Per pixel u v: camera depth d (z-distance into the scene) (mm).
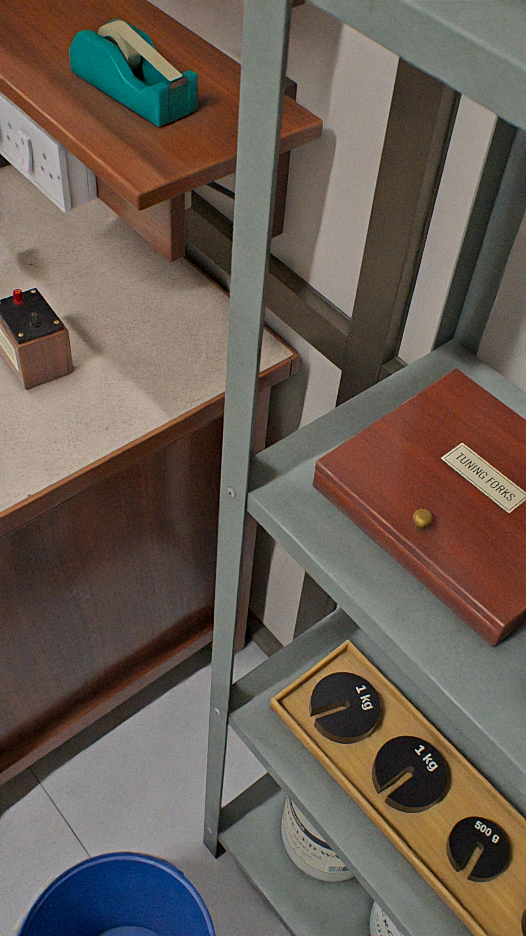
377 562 816
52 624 1453
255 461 880
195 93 1001
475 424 881
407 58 468
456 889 1096
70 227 1440
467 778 1183
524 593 764
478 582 768
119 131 987
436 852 1122
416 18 452
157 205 993
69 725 1666
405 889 1098
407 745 1183
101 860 1416
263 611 1911
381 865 1114
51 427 1179
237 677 1906
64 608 1446
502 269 909
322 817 1145
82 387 1227
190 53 1103
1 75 1042
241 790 1759
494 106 440
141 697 1864
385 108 987
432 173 961
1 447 1153
